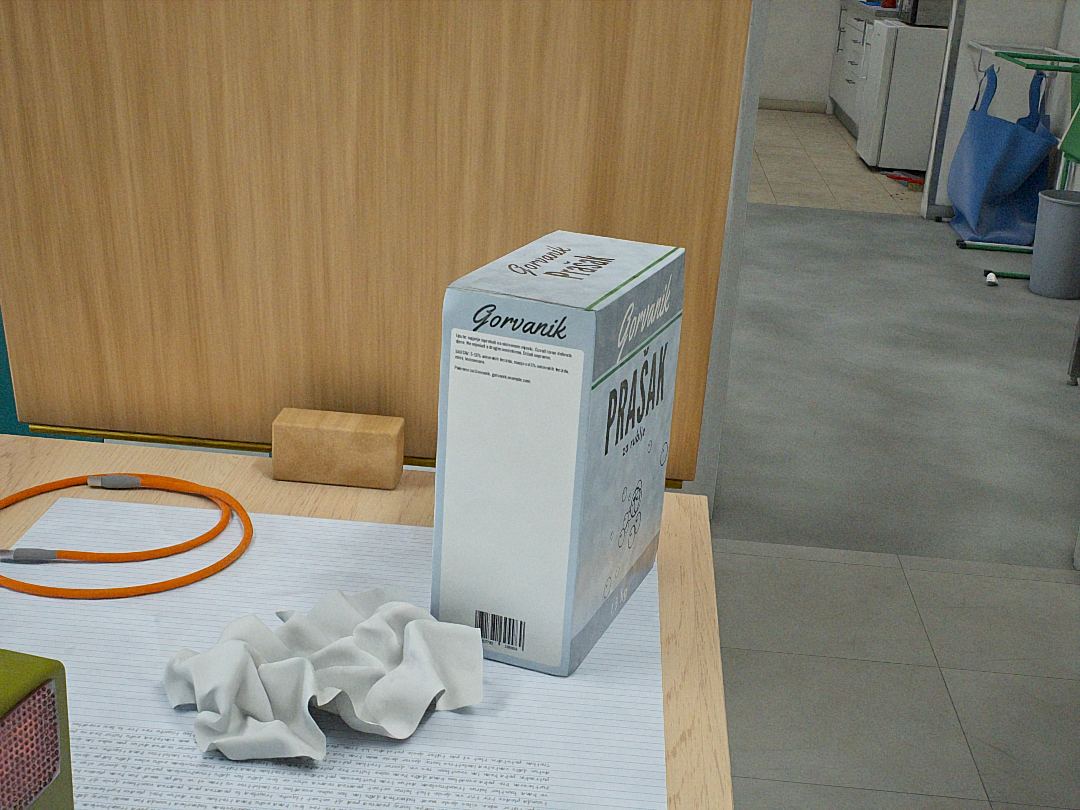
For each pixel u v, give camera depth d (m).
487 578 0.869
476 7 1.011
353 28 1.026
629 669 0.888
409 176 1.077
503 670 0.877
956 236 6.831
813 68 10.863
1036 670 2.824
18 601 0.919
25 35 1.048
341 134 1.066
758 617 2.961
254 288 1.135
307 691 0.760
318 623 0.895
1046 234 5.730
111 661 0.856
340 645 0.834
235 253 1.121
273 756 0.766
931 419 4.238
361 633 0.854
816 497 3.602
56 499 1.073
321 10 1.021
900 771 2.453
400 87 1.044
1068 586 3.202
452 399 0.842
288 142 1.072
